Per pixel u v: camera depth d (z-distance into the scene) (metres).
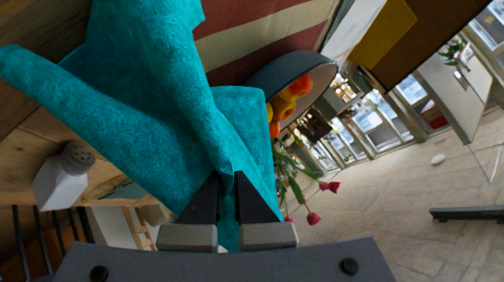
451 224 1.786
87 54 0.111
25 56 0.067
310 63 0.259
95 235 1.548
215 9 0.170
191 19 0.155
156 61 0.085
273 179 0.165
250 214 0.084
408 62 0.847
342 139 8.525
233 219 0.116
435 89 1.941
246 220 0.081
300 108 0.504
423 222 2.258
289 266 0.054
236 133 0.151
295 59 0.268
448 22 0.615
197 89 0.091
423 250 1.838
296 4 0.233
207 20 0.176
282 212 10.319
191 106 0.091
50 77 0.072
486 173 1.846
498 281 0.829
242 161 0.136
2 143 0.108
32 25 0.076
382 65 0.965
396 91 4.787
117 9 0.079
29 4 0.066
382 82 1.007
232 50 0.244
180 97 0.090
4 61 0.060
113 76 0.123
